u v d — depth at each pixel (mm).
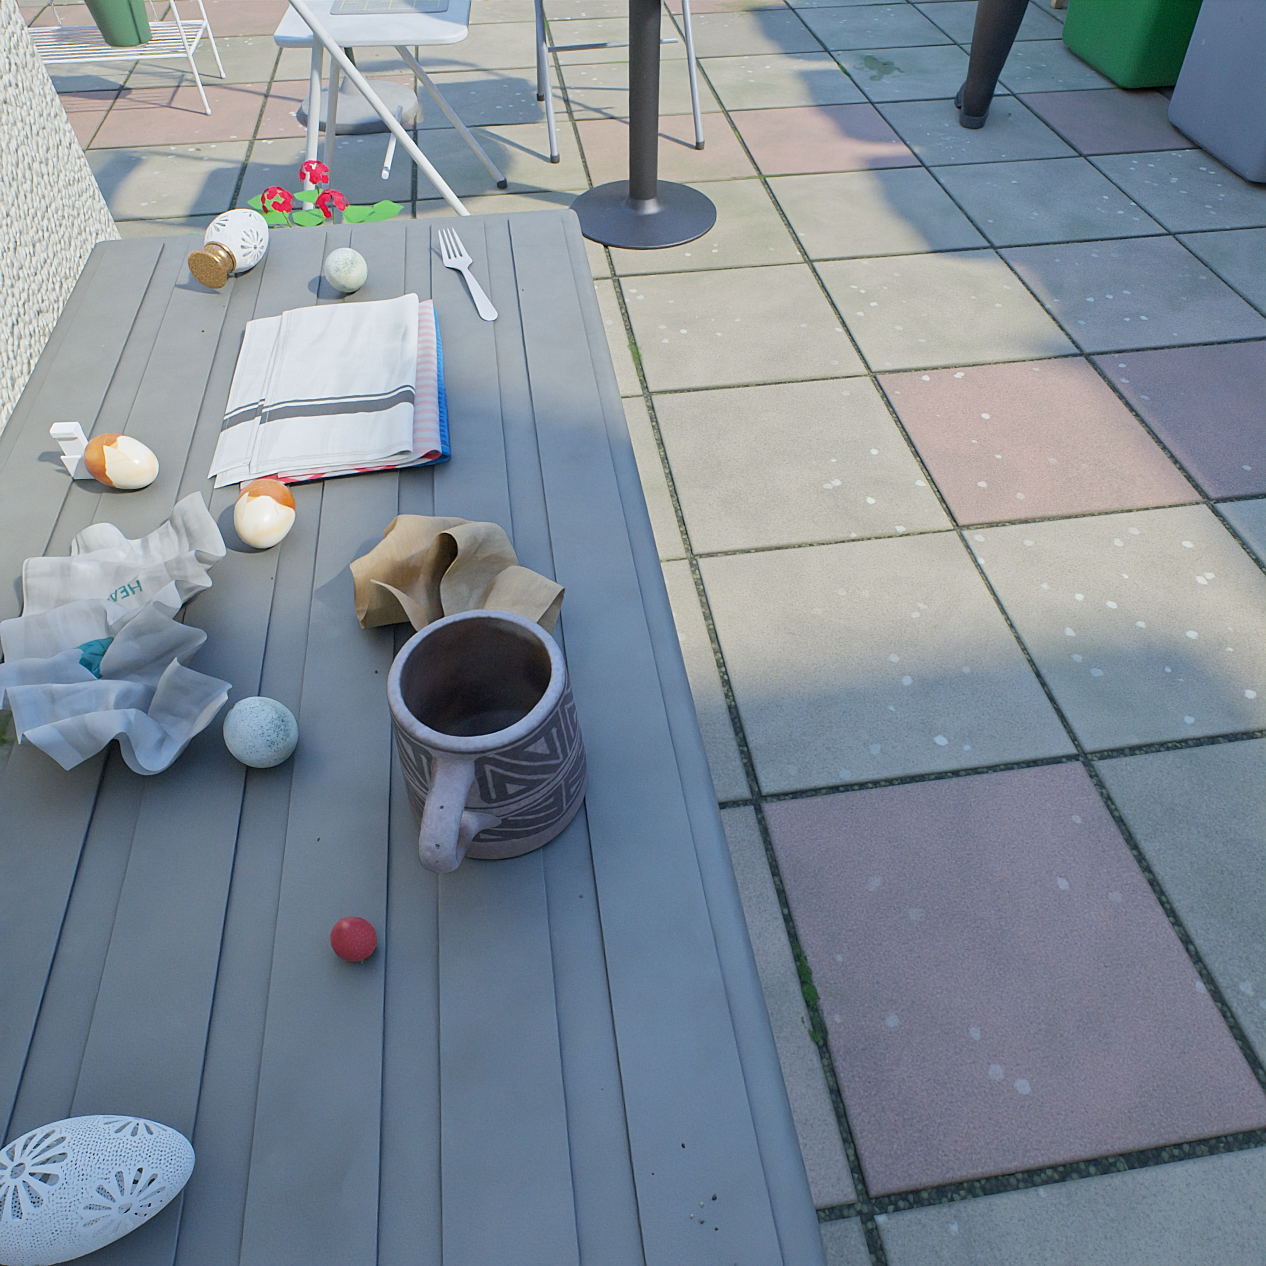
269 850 519
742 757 1220
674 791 540
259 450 729
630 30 1924
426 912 495
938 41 3067
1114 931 1059
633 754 557
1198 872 1107
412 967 475
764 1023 459
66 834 522
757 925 1065
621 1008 459
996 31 2388
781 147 2504
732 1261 390
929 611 1386
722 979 468
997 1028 988
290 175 2393
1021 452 1634
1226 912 1074
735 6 3321
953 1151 911
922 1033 985
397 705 451
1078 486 1574
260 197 1489
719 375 1792
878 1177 896
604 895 498
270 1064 442
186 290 919
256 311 893
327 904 495
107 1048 447
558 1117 426
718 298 1983
